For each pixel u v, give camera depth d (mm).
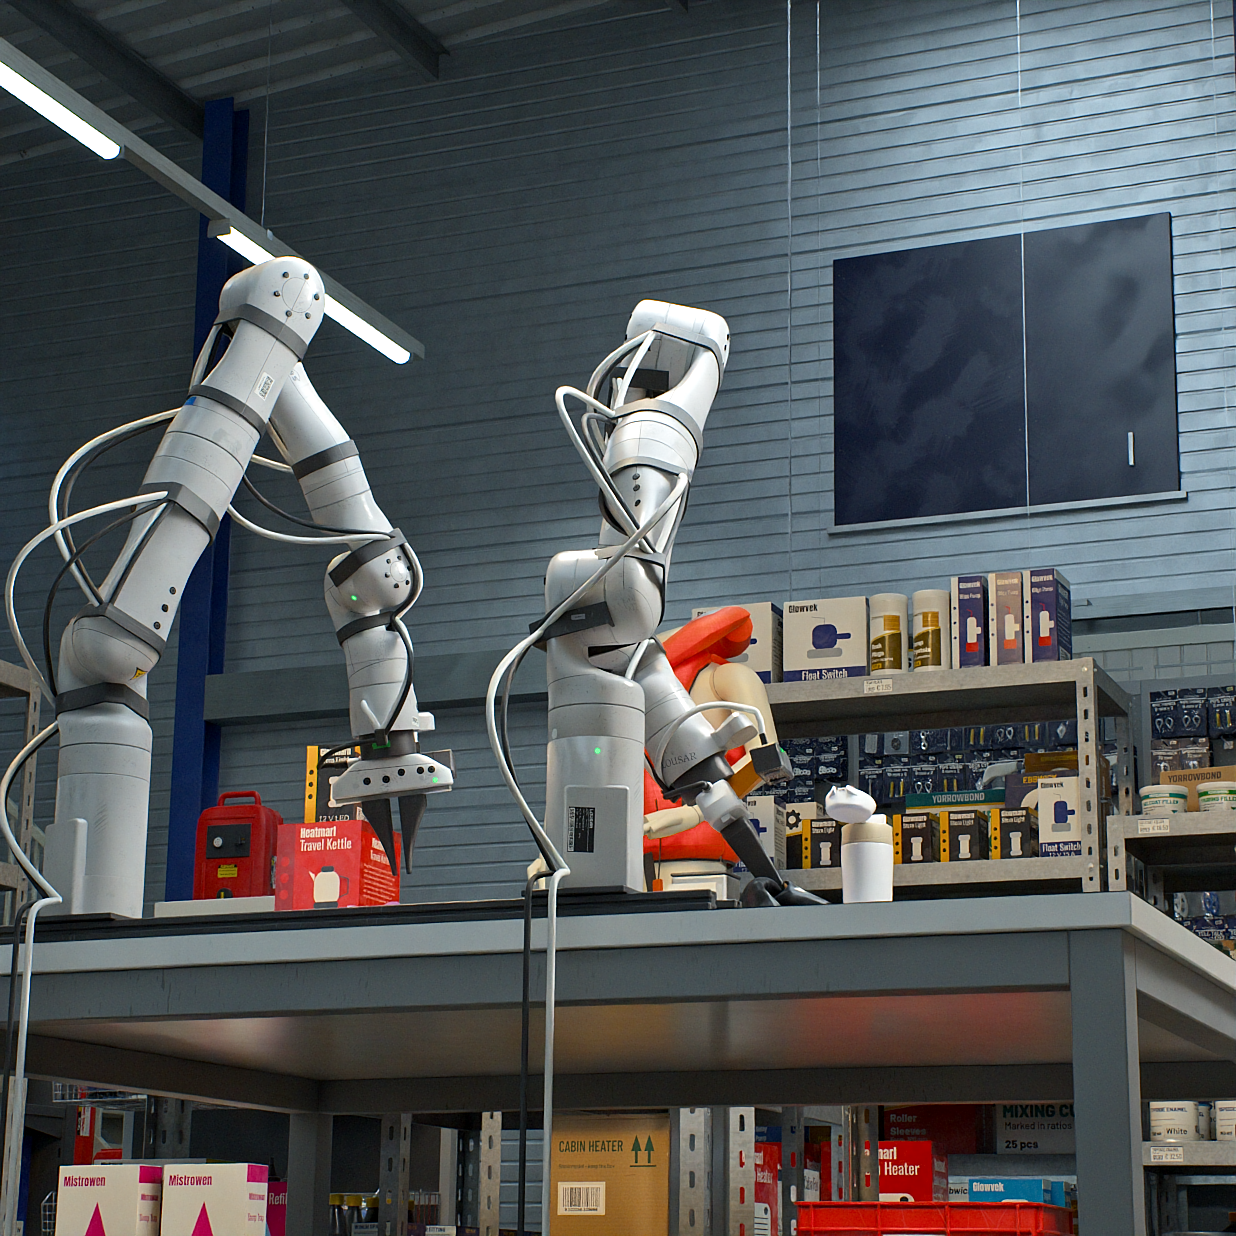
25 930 2707
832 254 12031
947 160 11918
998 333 11610
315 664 12586
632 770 2523
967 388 11608
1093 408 11370
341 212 13095
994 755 9043
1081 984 2284
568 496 12271
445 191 12892
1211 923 8642
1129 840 6010
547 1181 2366
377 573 2942
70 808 2717
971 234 11794
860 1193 4401
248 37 12837
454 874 12066
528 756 12055
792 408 11938
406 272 12875
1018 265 11645
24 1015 2612
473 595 12346
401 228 12942
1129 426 11292
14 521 13432
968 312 11685
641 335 2846
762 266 12152
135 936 2657
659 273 12356
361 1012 2576
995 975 2314
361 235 13021
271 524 12851
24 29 12683
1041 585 6086
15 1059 3252
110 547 13177
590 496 12228
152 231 13521
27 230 13806
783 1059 3525
